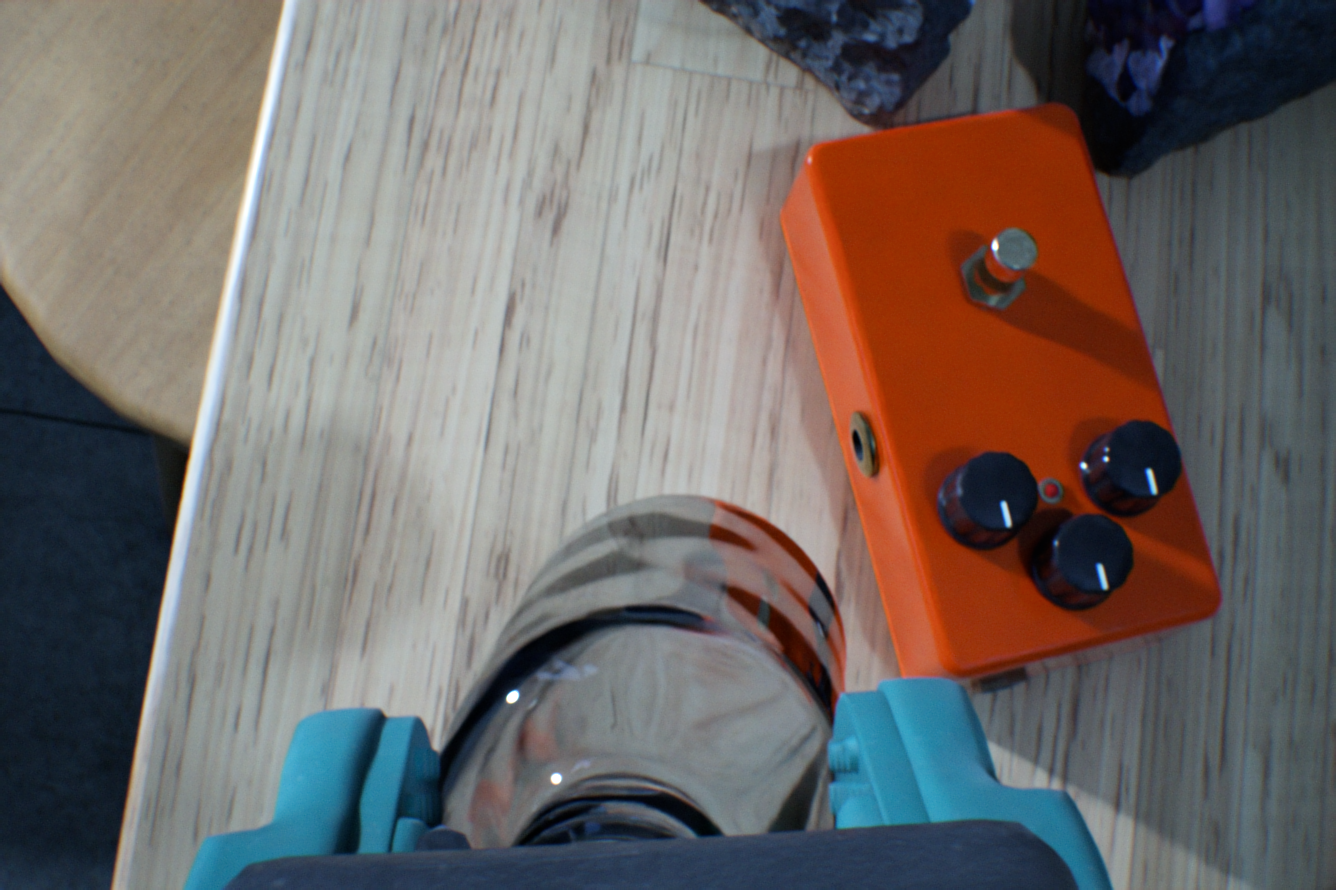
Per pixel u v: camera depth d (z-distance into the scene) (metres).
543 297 0.407
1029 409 0.376
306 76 0.414
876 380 0.374
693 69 0.424
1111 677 0.398
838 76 0.416
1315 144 0.436
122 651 1.274
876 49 0.399
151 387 0.670
